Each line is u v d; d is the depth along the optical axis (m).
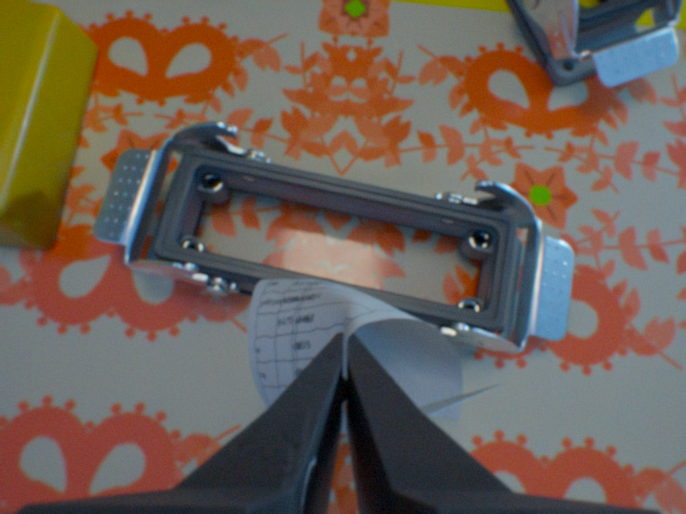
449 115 0.225
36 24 0.193
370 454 0.085
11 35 0.191
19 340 0.196
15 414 0.190
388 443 0.079
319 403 0.091
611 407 0.197
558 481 0.190
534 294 0.183
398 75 0.229
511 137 0.224
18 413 0.190
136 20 0.232
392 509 0.069
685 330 0.206
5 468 0.185
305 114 0.223
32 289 0.201
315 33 0.233
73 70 0.208
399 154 0.220
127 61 0.227
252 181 0.195
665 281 0.210
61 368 0.194
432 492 0.066
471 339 0.172
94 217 0.209
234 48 0.230
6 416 0.189
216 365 0.196
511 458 0.192
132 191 0.185
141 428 0.190
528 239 0.192
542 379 0.199
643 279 0.210
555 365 0.201
